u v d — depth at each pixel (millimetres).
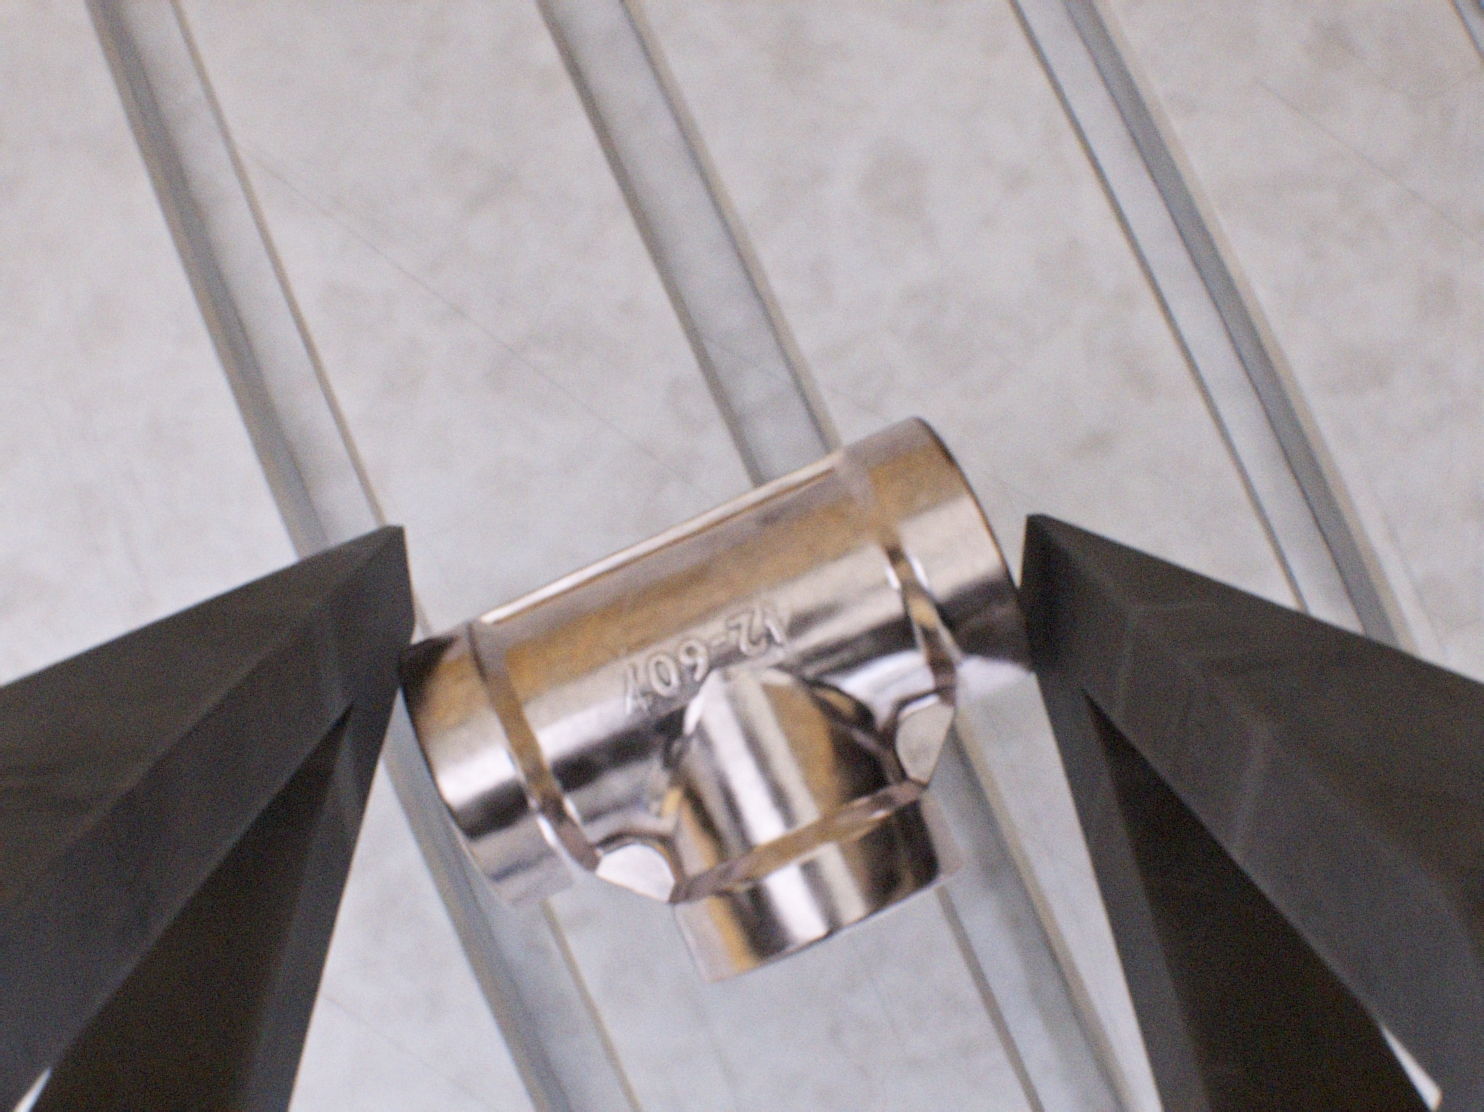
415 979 189
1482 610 189
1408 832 82
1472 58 193
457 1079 188
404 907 190
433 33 197
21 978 76
